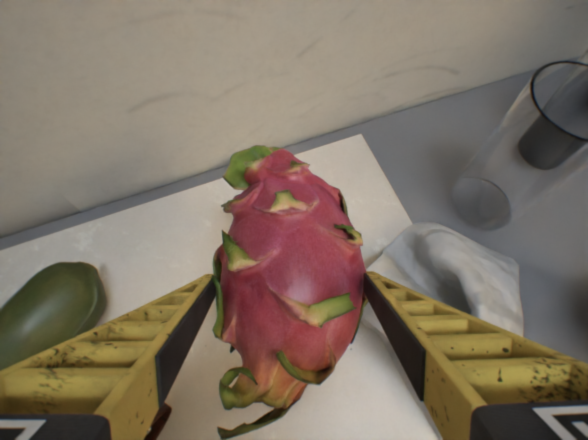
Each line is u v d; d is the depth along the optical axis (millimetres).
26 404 87
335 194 197
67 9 199
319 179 194
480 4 316
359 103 374
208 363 294
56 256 329
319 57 300
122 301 313
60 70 227
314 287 158
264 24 254
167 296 144
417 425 279
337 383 290
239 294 165
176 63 254
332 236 169
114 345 102
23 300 252
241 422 277
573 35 414
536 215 357
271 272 159
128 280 321
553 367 89
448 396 85
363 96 366
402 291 148
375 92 368
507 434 66
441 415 89
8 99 229
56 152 280
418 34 320
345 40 295
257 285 161
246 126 339
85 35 214
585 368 87
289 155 198
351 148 385
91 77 239
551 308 319
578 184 373
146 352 98
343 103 364
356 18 280
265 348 159
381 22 292
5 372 87
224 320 173
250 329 161
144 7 214
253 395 161
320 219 171
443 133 396
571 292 325
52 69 224
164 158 334
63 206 337
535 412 71
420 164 379
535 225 353
